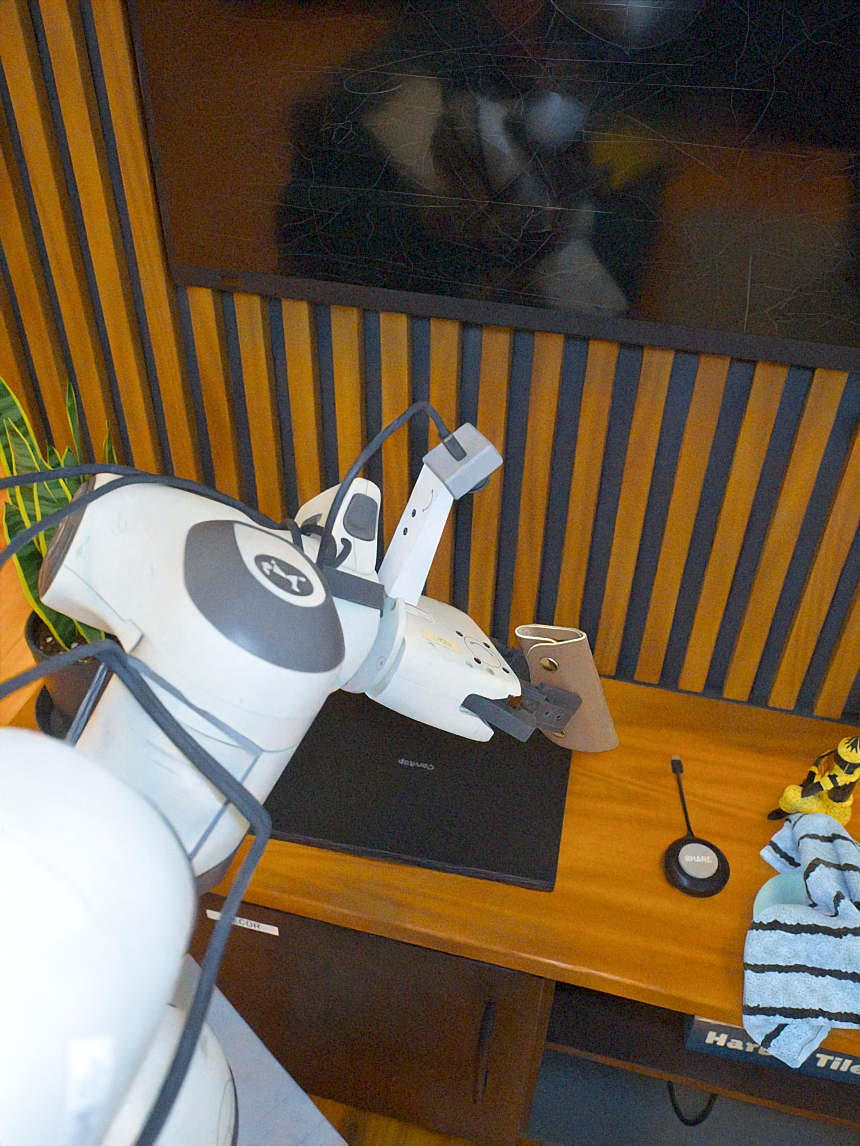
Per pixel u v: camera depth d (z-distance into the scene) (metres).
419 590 0.607
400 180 0.767
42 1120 0.191
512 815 0.981
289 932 0.968
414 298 0.825
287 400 1.057
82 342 1.055
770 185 0.701
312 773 1.017
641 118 0.696
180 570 0.462
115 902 0.232
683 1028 1.043
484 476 0.575
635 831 0.989
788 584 1.037
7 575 2.138
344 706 1.090
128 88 0.873
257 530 0.510
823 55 0.645
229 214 0.820
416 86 0.721
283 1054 1.145
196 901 0.318
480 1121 1.120
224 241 0.837
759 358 0.781
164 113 0.782
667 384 0.914
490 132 0.728
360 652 0.572
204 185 0.810
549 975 0.892
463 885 0.938
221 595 0.442
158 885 0.252
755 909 0.901
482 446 0.570
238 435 1.100
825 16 0.632
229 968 1.048
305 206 0.799
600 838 0.982
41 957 0.204
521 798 0.997
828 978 0.831
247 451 1.113
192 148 0.794
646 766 1.054
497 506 1.047
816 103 0.663
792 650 1.063
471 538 1.108
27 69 0.886
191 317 1.002
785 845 0.962
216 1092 0.443
